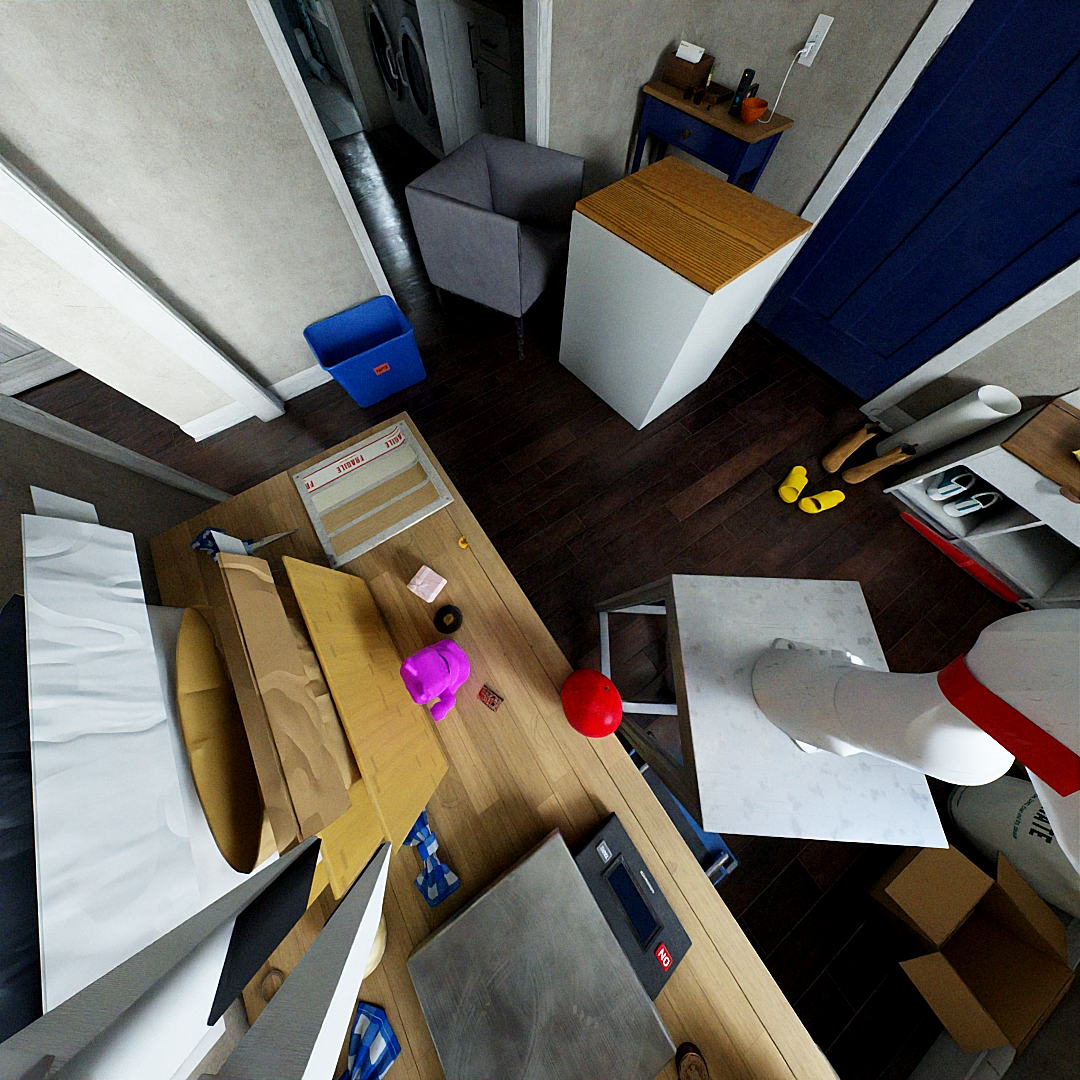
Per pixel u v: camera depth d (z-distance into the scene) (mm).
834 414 1775
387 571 593
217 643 262
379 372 1733
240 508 651
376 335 1882
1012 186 1096
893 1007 957
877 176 1318
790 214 1175
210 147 1102
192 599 584
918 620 1363
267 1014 58
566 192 1589
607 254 1257
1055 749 231
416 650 540
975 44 1018
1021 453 1144
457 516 631
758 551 1496
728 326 1406
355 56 2839
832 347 1747
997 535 1421
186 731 239
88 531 208
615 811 452
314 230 1415
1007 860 957
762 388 1858
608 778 467
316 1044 55
